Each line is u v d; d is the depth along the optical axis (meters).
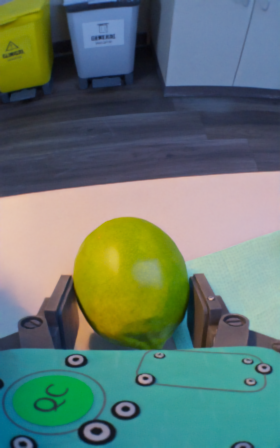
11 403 0.065
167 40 1.115
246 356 0.089
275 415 0.062
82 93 1.426
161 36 1.214
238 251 0.202
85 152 1.280
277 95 1.454
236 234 0.208
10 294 0.186
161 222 0.210
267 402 0.067
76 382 0.075
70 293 0.147
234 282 0.194
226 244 0.205
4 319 0.180
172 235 0.206
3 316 0.181
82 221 0.208
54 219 0.208
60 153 1.276
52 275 0.193
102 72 1.350
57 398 0.068
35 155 1.270
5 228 0.204
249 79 1.290
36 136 1.312
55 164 1.253
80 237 0.203
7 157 1.265
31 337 0.109
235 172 1.267
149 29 1.489
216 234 0.208
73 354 0.088
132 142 1.307
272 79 1.287
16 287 0.188
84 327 0.181
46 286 0.190
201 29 1.021
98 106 1.390
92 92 1.429
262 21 0.960
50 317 0.125
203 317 0.131
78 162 1.259
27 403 0.065
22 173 1.233
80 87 1.421
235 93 1.438
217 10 0.924
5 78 1.244
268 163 1.296
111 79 1.371
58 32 1.423
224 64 1.203
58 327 0.128
